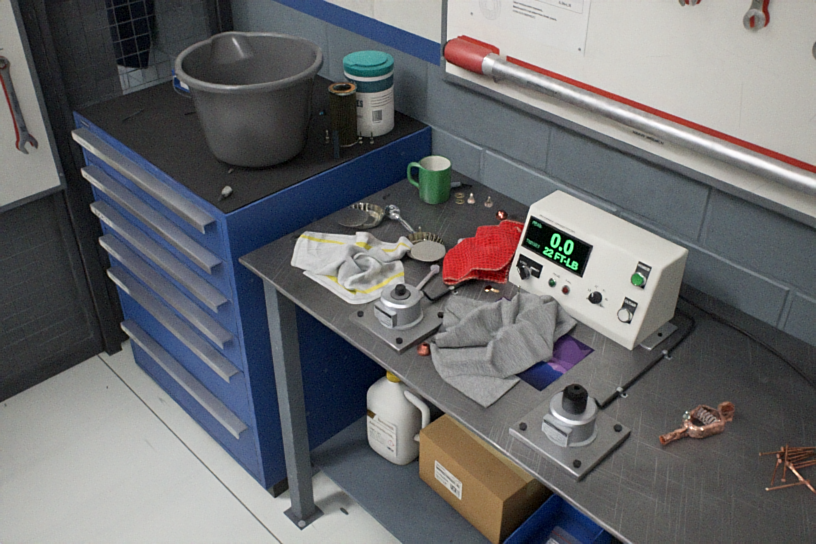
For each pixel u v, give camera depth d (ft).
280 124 6.429
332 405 8.063
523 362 5.262
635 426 4.873
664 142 5.575
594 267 5.516
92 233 8.982
